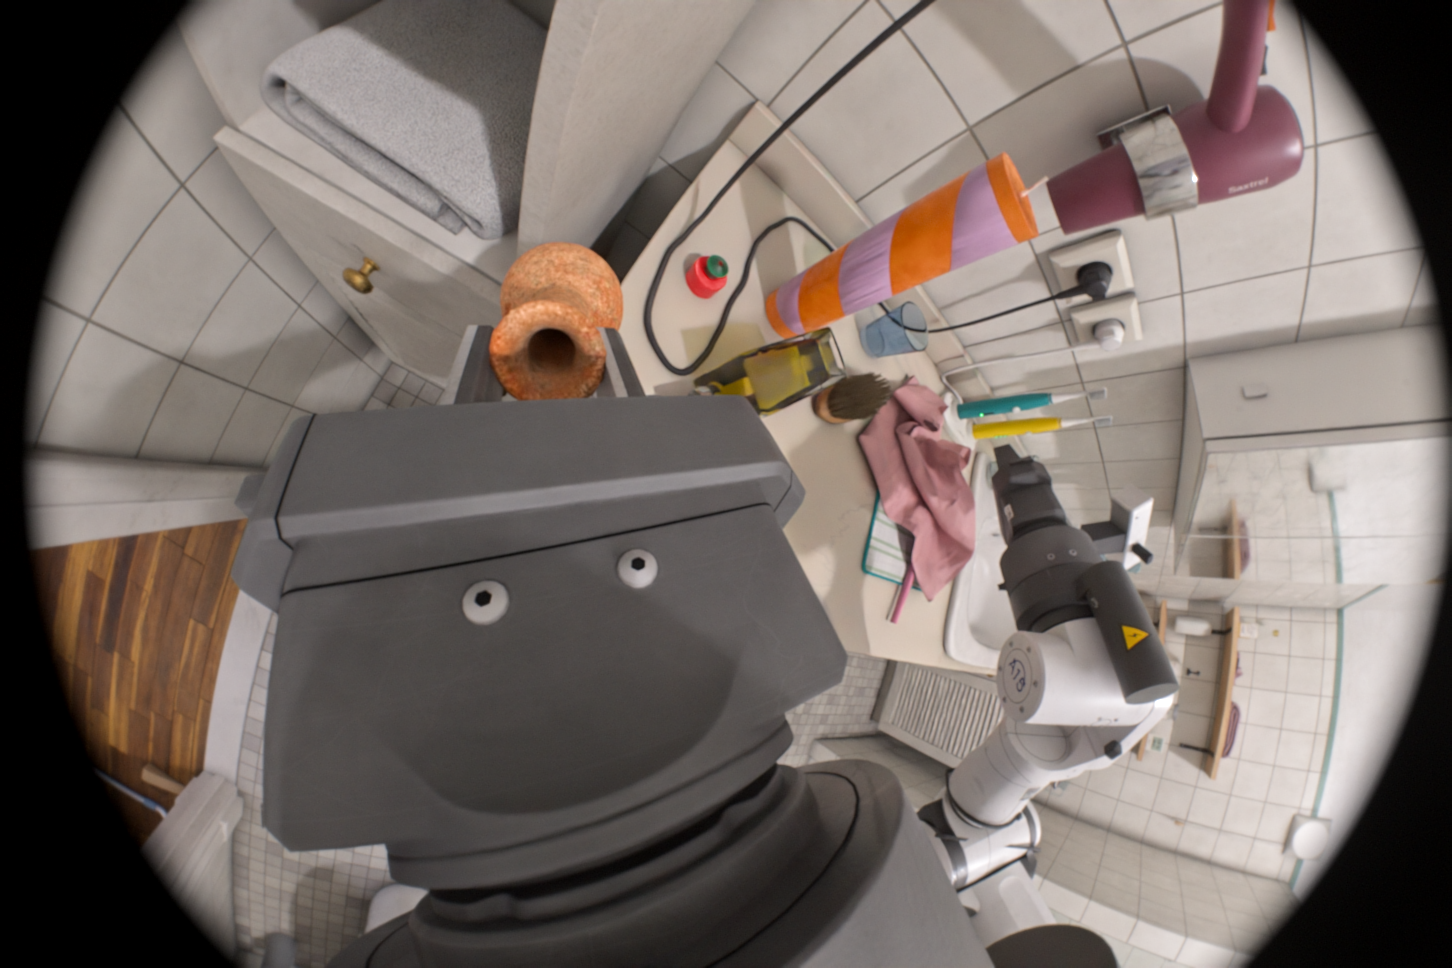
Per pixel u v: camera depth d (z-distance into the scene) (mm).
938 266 233
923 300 469
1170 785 823
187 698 376
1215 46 96
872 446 426
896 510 470
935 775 1391
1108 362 426
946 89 244
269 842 403
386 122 174
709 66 280
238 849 335
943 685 1558
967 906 211
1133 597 177
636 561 50
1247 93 80
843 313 316
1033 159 264
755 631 50
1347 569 264
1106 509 785
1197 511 396
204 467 280
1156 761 918
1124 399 467
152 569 372
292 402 453
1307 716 508
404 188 212
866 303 295
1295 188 125
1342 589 467
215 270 207
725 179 348
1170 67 132
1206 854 558
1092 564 229
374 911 471
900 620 481
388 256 249
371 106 166
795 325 351
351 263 283
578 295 144
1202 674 934
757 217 370
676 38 158
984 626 853
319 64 129
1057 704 177
